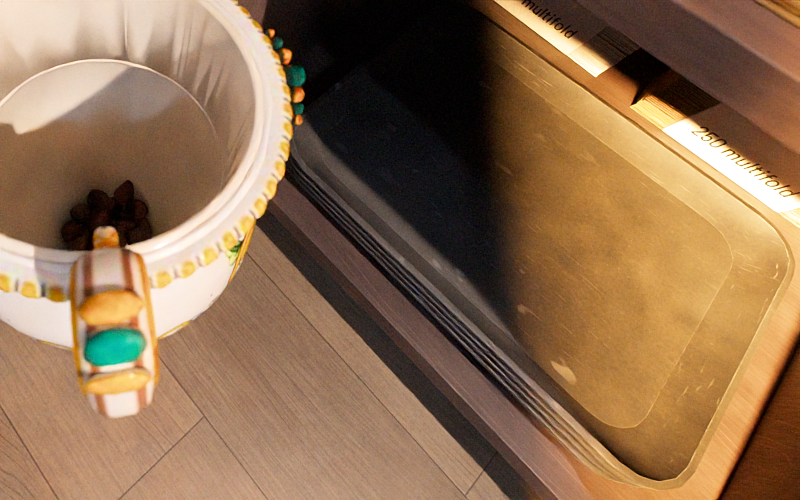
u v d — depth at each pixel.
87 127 0.466
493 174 0.496
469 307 0.431
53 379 0.532
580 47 0.594
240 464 0.506
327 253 0.481
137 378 0.142
